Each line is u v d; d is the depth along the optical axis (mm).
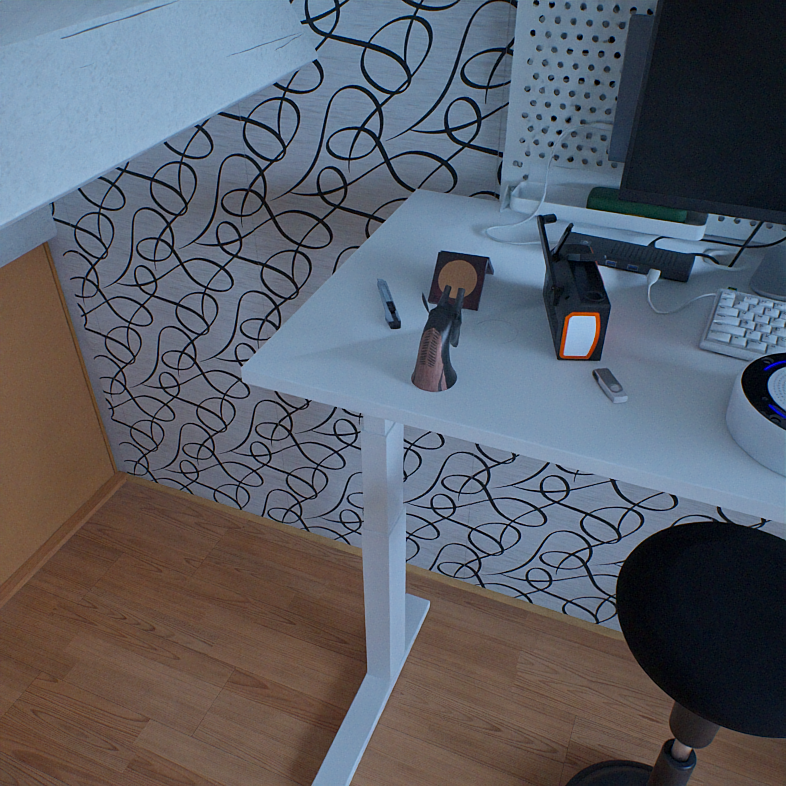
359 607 2006
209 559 2137
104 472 2362
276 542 2185
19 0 732
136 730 1741
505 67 1259
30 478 2074
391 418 892
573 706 1782
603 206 1195
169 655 1895
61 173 895
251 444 2083
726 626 998
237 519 2257
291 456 2046
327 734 1731
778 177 1025
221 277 1774
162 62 1062
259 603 2017
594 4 1102
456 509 1913
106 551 2162
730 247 1197
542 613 1983
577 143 1224
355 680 1838
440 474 1864
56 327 2034
